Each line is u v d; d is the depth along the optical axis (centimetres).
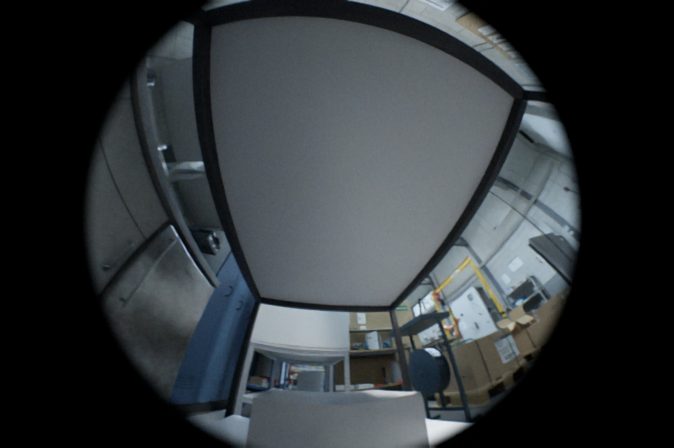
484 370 66.3
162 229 45.9
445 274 536.7
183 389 42.7
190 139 83.3
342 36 21.0
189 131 79.9
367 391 34.2
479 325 290.5
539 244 55.3
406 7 61.1
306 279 68.9
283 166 38.3
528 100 18.7
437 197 43.2
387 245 55.4
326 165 38.2
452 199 43.4
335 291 75.6
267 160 37.2
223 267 105.4
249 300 156.3
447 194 42.4
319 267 63.1
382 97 28.5
